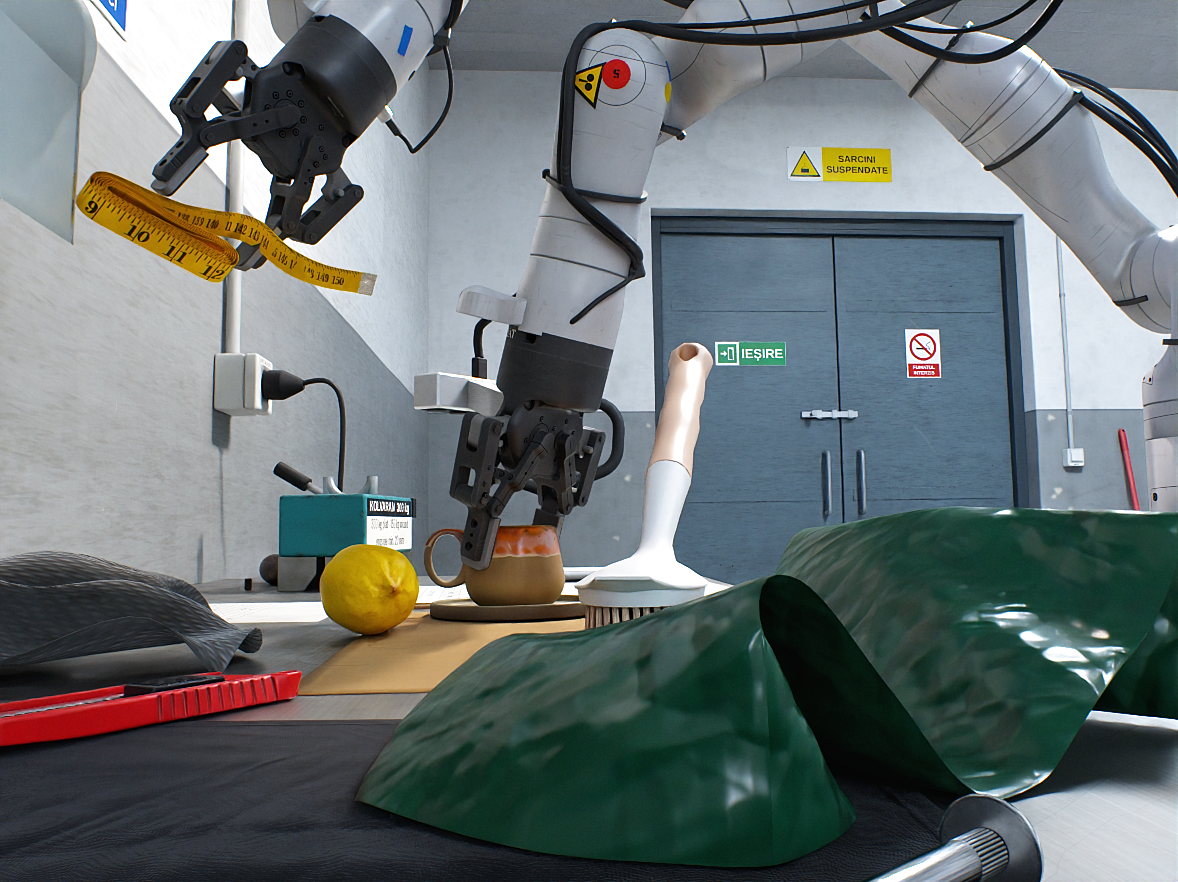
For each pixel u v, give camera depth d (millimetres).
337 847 177
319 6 631
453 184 3742
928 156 3892
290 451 1541
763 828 162
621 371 3723
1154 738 256
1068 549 281
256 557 1342
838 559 340
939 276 3977
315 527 939
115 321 884
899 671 271
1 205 687
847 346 3922
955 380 3943
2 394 689
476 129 3768
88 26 535
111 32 871
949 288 3976
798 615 188
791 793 166
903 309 3950
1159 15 3389
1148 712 273
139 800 209
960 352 3955
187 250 585
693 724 168
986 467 3919
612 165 598
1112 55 3694
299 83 614
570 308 610
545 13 3369
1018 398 3922
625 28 599
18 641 386
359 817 196
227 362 1166
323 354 1796
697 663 171
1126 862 164
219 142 586
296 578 936
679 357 572
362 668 411
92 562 455
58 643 363
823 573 341
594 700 183
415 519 3223
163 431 1001
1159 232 804
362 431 2212
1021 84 760
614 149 595
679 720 169
